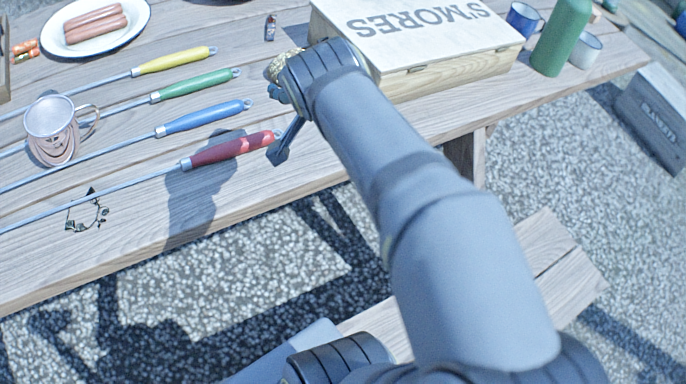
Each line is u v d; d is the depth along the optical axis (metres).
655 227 1.869
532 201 1.816
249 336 1.321
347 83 0.336
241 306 1.372
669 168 2.137
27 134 0.588
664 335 1.520
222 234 1.506
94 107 0.655
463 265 0.207
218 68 0.854
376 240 1.589
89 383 1.134
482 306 0.196
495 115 0.917
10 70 0.779
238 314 1.356
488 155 1.927
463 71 0.900
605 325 1.516
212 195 0.685
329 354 0.419
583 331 1.490
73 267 0.575
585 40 1.106
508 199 1.799
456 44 0.859
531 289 0.206
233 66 0.868
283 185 0.717
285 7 1.015
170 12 0.949
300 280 1.457
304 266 1.488
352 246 1.560
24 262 0.561
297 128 0.479
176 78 0.822
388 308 0.963
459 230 0.215
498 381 0.174
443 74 0.870
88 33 0.842
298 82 0.374
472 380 0.178
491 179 1.847
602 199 1.905
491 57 0.915
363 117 0.303
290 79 0.380
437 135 0.844
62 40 0.847
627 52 1.255
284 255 1.500
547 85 1.013
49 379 1.107
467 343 0.193
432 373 0.202
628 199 1.942
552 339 0.193
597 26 1.314
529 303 0.200
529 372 0.178
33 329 1.182
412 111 0.865
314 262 1.502
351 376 0.351
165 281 1.373
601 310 1.553
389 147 0.274
